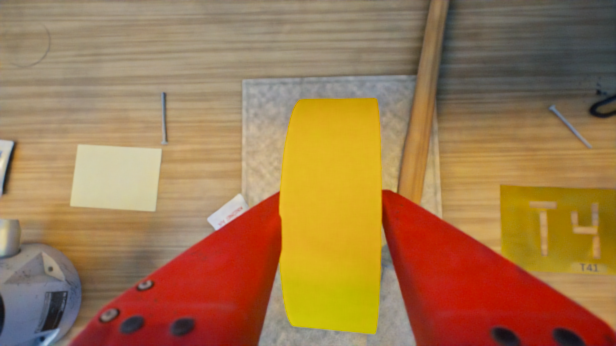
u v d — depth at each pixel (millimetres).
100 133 422
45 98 429
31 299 346
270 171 406
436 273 77
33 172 420
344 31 426
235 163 413
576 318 61
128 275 403
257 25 430
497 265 79
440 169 404
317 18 429
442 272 77
